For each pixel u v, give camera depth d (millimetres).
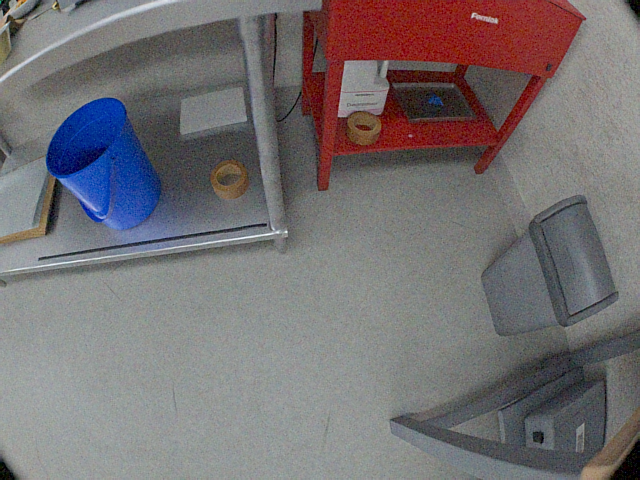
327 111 837
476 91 1275
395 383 922
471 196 1225
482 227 1166
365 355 960
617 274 639
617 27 394
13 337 869
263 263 1079
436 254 1112
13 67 226
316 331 990
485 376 925
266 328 988
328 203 1184
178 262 1067
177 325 975
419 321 1009
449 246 1127
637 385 453
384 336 987
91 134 789
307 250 1104
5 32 208
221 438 827
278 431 849
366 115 1030
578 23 518
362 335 988
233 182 974
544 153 939
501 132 1045
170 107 1115
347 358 956
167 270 1052
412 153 1301
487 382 915
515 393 735
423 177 1251
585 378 739
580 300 595
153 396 866
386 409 886
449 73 1246
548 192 955
